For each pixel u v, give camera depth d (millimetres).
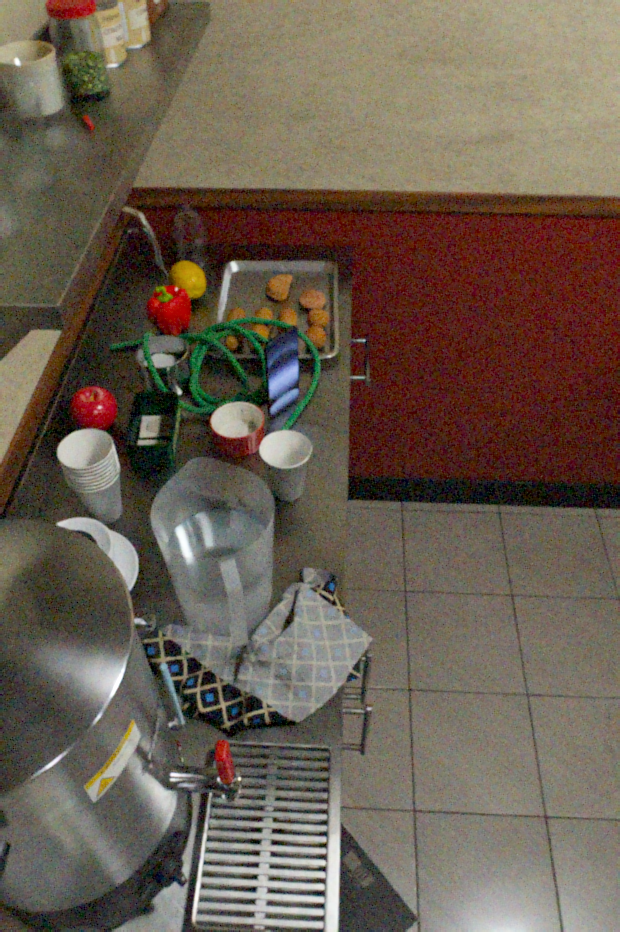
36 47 952
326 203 1621
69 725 494
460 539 2239
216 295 1558
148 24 1159
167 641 967
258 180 1599
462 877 1604
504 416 2061
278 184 1604
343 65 1418
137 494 1182
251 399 1326
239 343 1409
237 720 902
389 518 2297
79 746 500
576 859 1625
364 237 1685
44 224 779
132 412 1235
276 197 1617
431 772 1762
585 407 2020
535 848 1642
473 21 1348
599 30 1345
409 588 2120
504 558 2188
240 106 1486
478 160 1539
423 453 2187
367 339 1638
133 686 560
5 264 726
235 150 1553
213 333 1416
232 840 823
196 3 1322
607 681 1915
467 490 2283
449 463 2212
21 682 505
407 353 1921
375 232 1674
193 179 1606
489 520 2288
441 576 2147
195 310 1522
